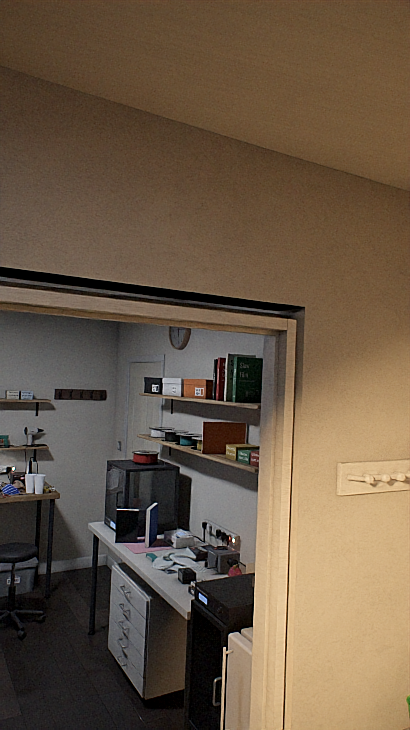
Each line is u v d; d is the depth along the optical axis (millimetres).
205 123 1227
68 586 4627
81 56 994
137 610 3091
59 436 4976
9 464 4761
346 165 1428
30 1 857
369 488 1495
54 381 4952
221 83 1062
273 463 1398
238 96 1107
